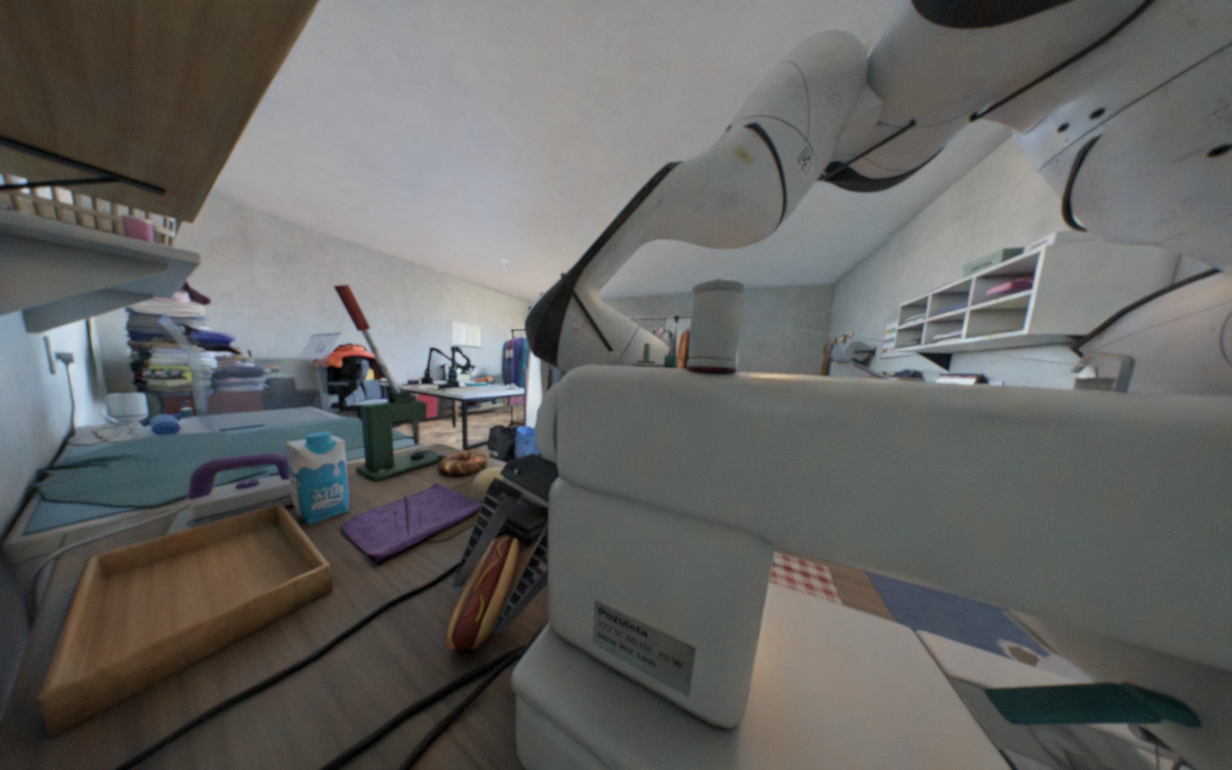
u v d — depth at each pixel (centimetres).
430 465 65.1
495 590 26.7
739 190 22.3
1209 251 14.3
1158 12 13.6
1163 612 6.7
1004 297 104.1
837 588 31.9
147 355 148.4
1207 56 13.0
